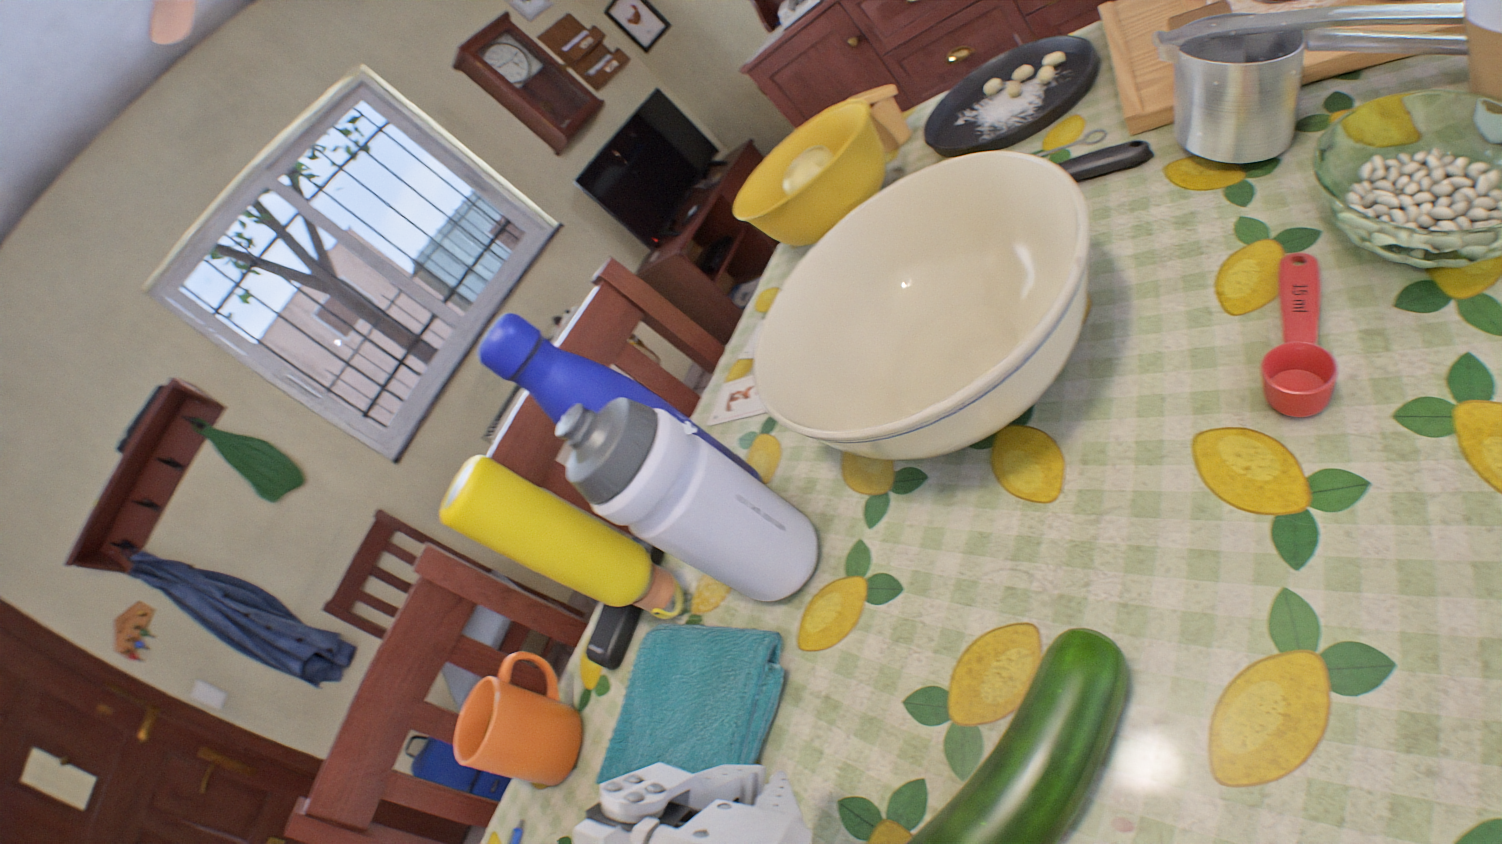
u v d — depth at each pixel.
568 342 0.670
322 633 1.370
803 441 0.437
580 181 1.898
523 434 0.628
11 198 0.803
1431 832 0.059
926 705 0.235
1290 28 0.166
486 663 0.575
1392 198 0.136
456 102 1.820
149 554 1.083
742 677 0.309
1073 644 0.173
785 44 1.592
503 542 0.325
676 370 2.409
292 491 1.443
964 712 0.219
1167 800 0.133
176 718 1.113
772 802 0.155
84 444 1.030
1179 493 0.195
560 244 2.088
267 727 1.291
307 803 0.423
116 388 1.102
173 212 1.208
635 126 2.061
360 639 1.530
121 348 1.114
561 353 0.349
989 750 0.199
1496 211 0.092
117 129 1.060
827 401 0.381
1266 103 0.191
